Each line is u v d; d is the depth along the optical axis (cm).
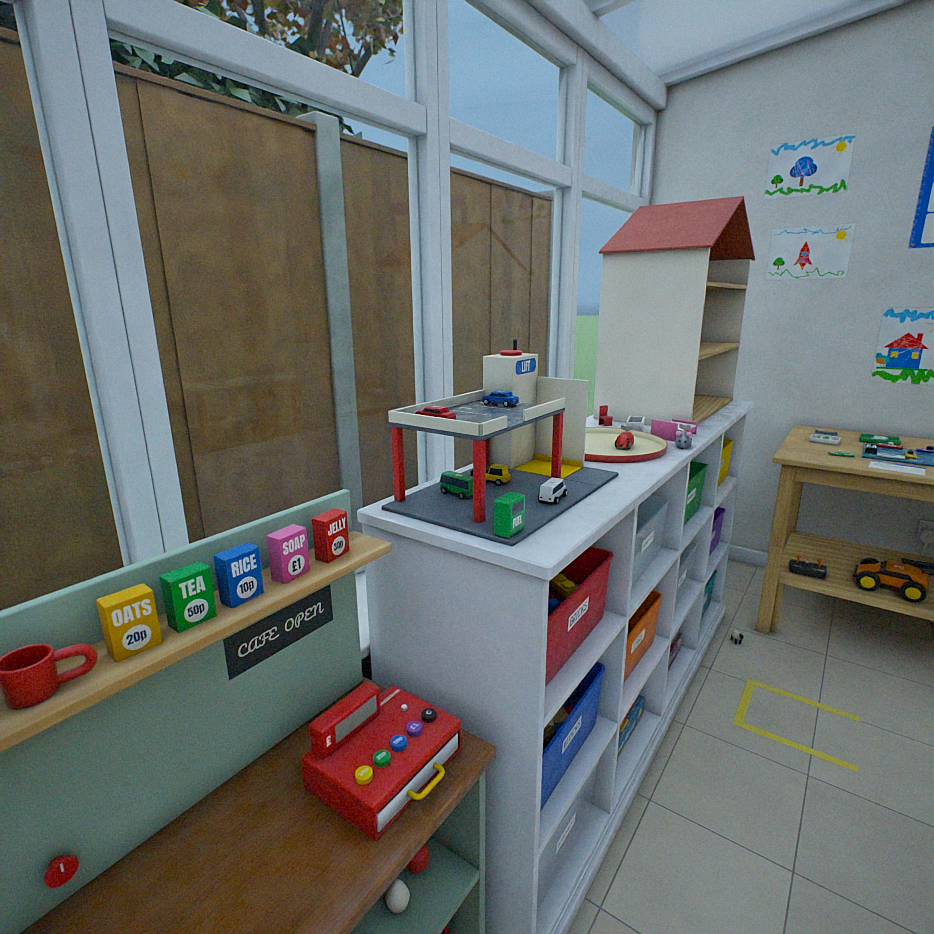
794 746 162.4
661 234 158.9
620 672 123.0
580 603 103.7
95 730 67.6
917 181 208.6
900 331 221.4
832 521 250.8
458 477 103.7
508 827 98.2
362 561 87.6
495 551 84.0
